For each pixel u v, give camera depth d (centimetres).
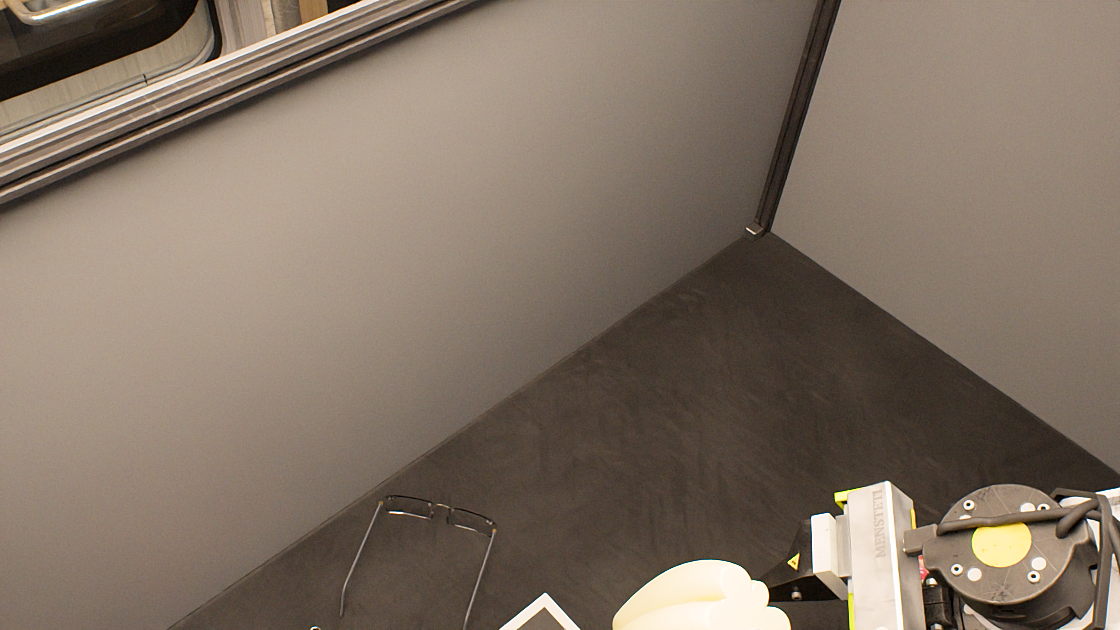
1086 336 114.6
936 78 112.8
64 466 77.6
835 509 115.1
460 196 92.0
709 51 107.2
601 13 90.3
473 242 98.0
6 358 67.7
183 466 87.7
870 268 134.2
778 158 134.8
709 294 136.3
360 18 70.3
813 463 119.1
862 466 119.2
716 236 138.0
